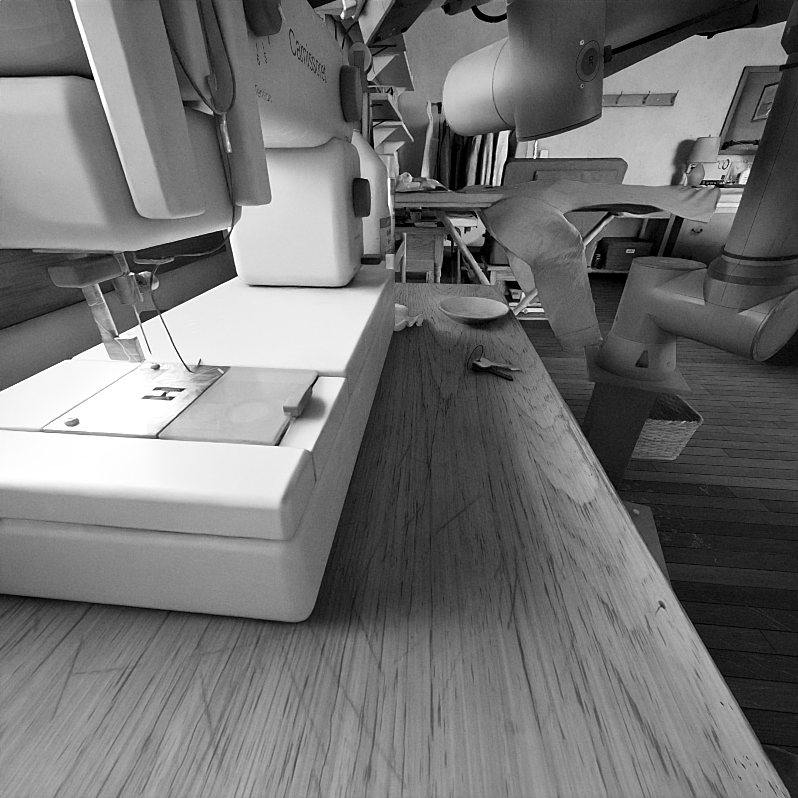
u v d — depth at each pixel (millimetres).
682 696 153
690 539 1131
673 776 133
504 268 2371
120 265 151
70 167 102
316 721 146
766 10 455
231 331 277
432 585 195
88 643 171
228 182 155
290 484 140
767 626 911
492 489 255
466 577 199
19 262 363
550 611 183
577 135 3686
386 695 154
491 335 506
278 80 201
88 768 135
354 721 146
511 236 1063
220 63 136
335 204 340
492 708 150
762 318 549
